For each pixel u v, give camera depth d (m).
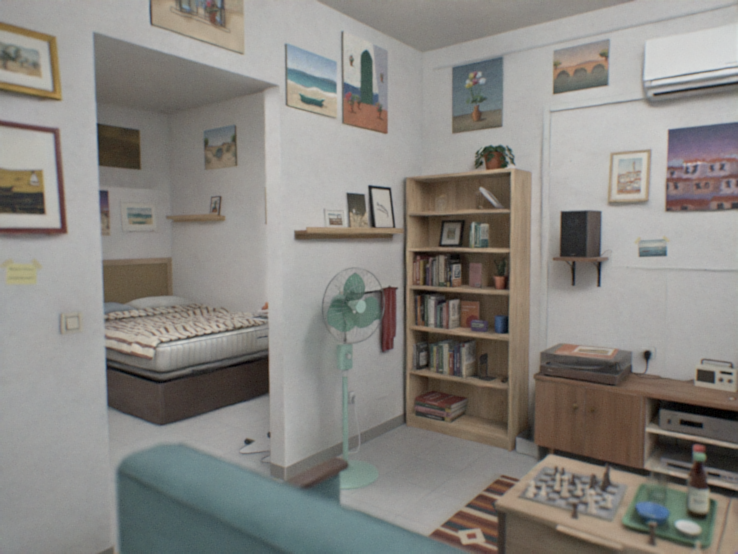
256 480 1.122
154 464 1.210
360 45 3.485
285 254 3.066
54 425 2.132
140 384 4.149
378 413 3.820
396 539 0.901
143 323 4.834
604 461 3.378
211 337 4.363
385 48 3.725
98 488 2.279
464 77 3.872
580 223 3.231
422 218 4.044
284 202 3.045
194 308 5.634
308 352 3.242
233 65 2.738
